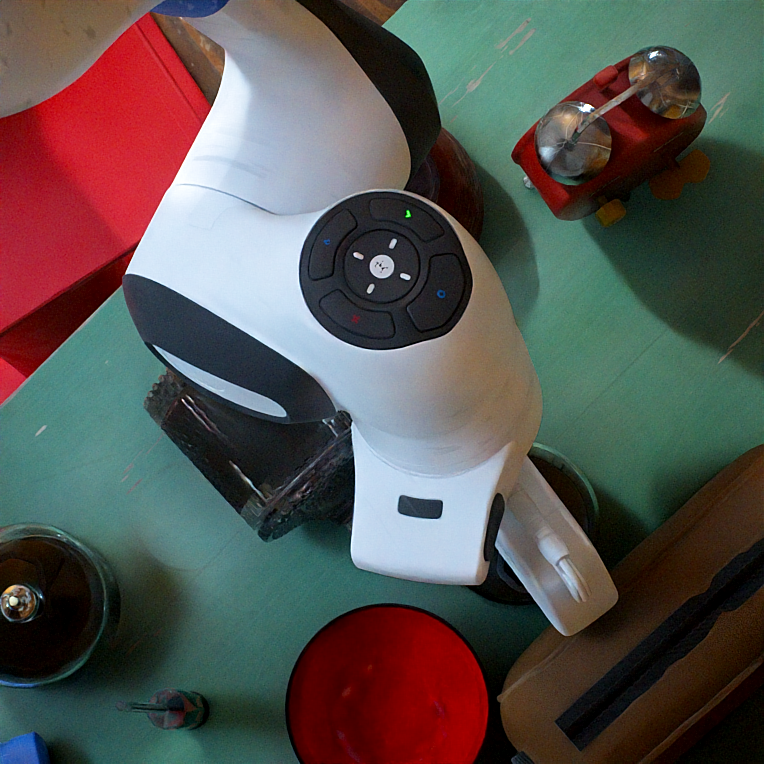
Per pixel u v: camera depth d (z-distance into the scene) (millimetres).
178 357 969
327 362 927
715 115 1281
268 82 982
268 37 945
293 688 1182
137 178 1389
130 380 1268
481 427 993
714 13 1291
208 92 2185
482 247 1273
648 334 1262
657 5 1293
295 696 1190
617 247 1271
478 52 1292
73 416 1266
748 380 1257
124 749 1235
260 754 1233
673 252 1269
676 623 1120
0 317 1378
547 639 1146
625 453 1252
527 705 1122
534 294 1268
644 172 1224
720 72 1285
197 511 1255
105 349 1271
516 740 1134
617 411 1256
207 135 993
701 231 1271
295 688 1187
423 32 1295
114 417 1265
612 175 1174
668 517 1246
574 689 1118
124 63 1401
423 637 1216
